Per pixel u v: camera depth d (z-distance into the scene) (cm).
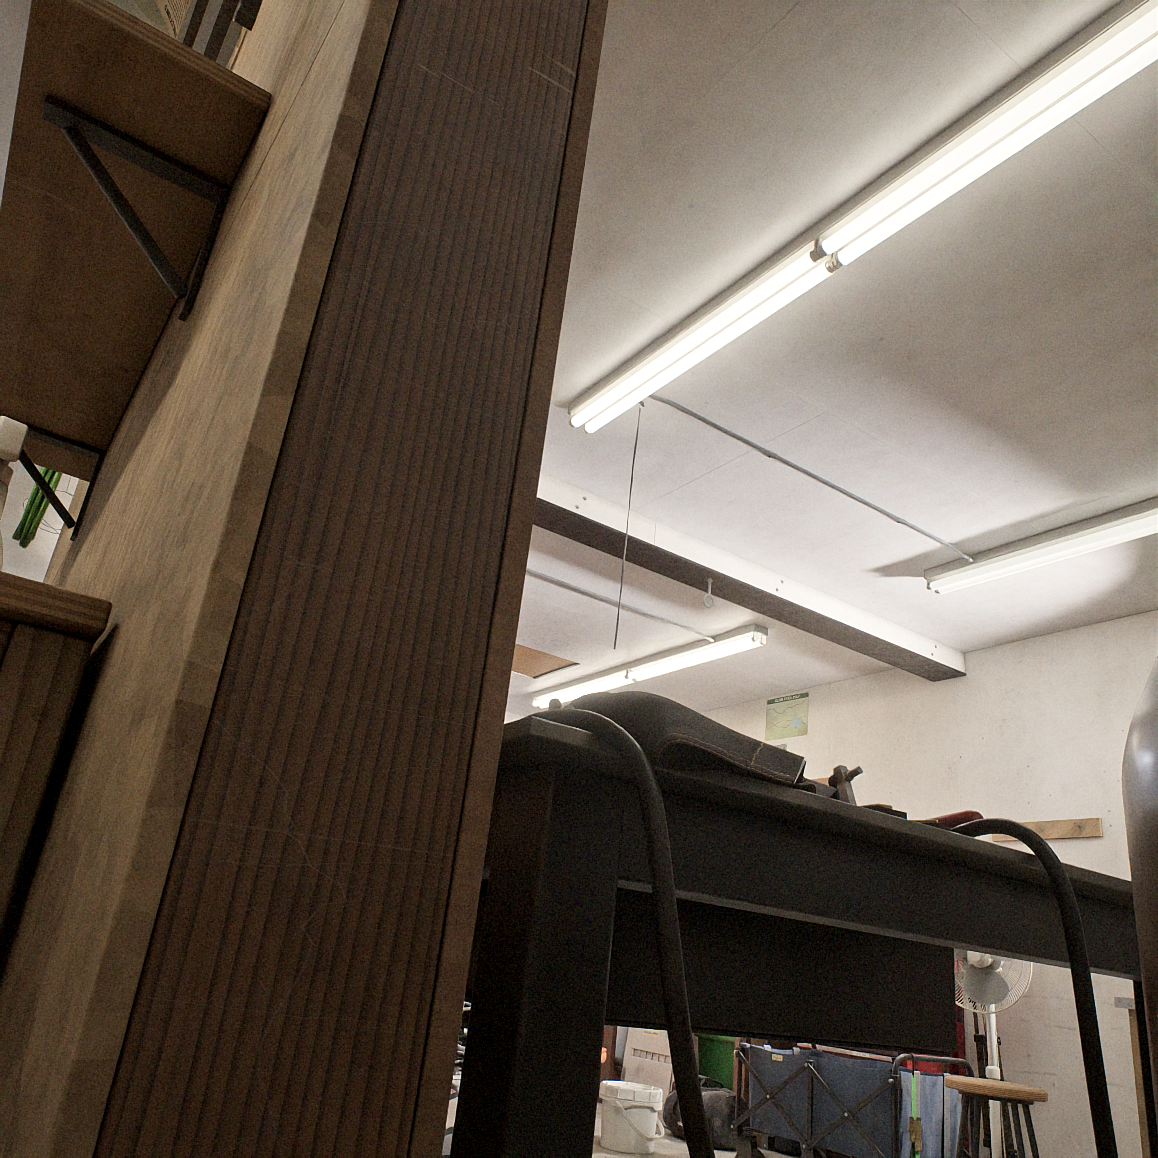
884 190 242.9
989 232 258.1
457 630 36.8
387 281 39.2
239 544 32.8
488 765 36.1
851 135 234.3
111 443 125.4
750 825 54.8
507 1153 41.4
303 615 33.5
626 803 50.3
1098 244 257.7
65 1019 29.2
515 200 44.5
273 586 33.1
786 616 495.1
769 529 436.2
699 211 262.7
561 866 46.5
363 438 36.6
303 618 33.4
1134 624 476.6
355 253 38.6
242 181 73.8
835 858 58.1
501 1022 44.4
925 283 278.7
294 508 34.3
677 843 51.5
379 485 36.5
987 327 293.3
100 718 44.9
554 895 45.9
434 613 36.4
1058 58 206.3
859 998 86.2
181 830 29.6
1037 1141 440.8
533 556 494.8
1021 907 67.3
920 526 417.3
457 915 33.9
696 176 251.5
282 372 35.4
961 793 528.1
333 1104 29.9
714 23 211.2
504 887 47.8
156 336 103.4
